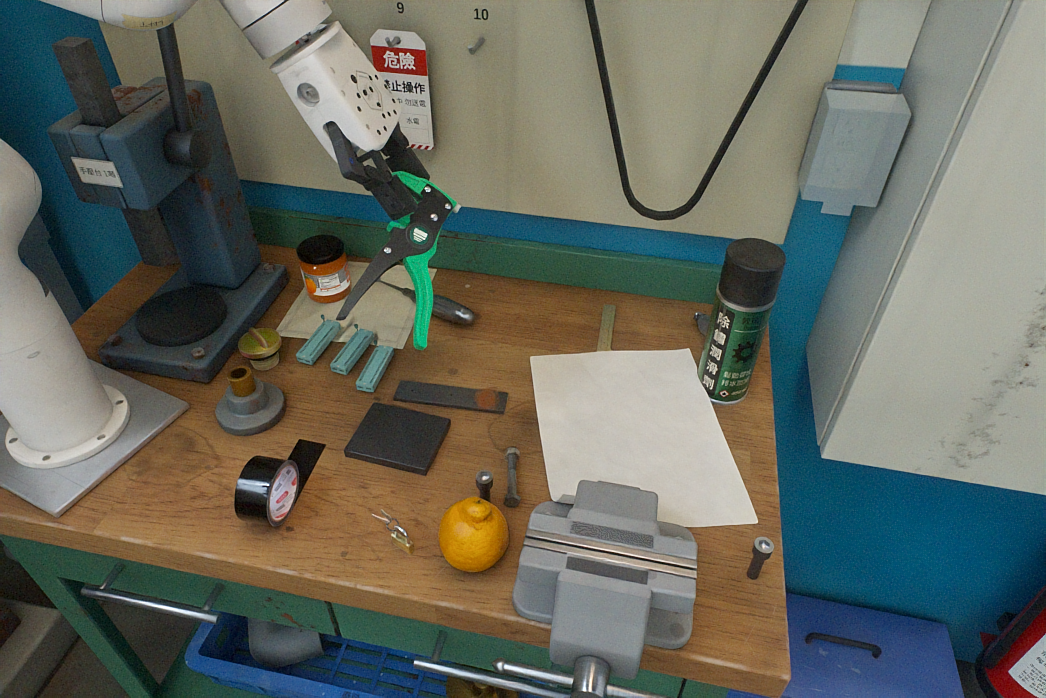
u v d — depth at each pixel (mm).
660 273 1029
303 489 793
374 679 1274
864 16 783
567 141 934
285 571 719
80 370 786
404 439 832
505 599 696
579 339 985
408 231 719
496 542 688
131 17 531
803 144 872
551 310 1033
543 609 673
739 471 816
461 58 893
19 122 1126
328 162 1034
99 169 778
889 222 781
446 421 854
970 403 812
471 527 682
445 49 890
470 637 789
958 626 1445
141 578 871
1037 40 573
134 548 753
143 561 769
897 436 867
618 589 568
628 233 1020
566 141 935
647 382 921
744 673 653
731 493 791
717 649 661
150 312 952
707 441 847
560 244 1057
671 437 851
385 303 1039
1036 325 733
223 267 983
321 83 620
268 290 1021
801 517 1335
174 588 870
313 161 1038
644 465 819
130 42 978
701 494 789
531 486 798
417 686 1265
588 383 919
